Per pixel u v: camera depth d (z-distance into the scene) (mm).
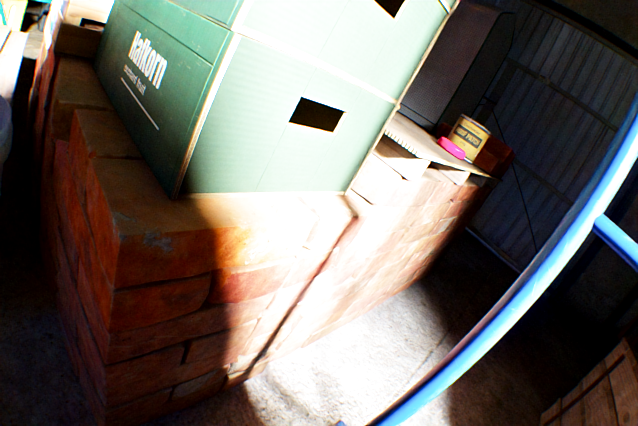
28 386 384
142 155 331
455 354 270
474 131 918
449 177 815
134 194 274
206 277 334
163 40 306
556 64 2179
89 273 299
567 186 2221
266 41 264
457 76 1156
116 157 312
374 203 545
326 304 692
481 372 1064
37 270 577
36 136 643
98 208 265
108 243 247
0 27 843
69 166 352
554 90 2213
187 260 298
